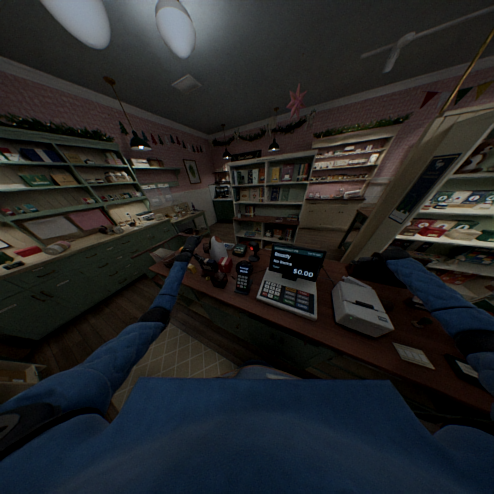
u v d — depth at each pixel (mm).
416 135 2076
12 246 1308
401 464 68
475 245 1078
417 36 1176
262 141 3041
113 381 178
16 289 1115
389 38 1194
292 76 1579
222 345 1195
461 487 64
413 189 1178
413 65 1548
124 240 1777
